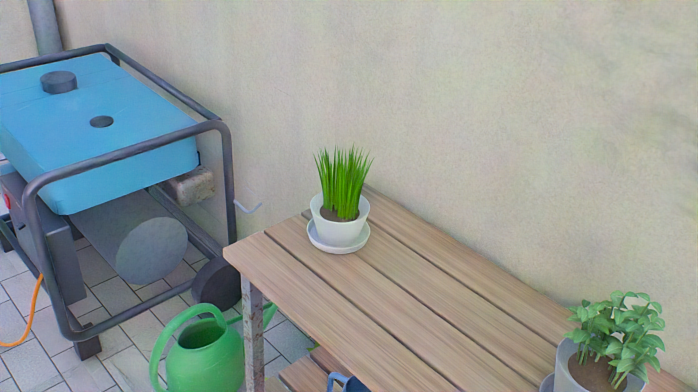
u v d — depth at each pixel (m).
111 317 1.703
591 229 1.026
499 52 1.036
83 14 2.349
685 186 0.885
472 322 1.059
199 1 1.691
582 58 0.931
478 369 0.975
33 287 1.938
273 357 1.762
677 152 0.876
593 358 0.891
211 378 1.547
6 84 1.760
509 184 1.120
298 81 1.484
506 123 1.077
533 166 1.067
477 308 1.088
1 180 1.645
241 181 1.880
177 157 1.639
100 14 2.228
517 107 1.048
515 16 0.990
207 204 2.124
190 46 1.818
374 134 1.347
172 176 1.656
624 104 0.908
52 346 1.750
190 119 1.650
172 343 1.784
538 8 0.956
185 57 1.865
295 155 1.608
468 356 0.996
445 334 1.032
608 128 0.940
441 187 1.252
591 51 0.917
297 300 1.078
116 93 1.753
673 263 0.940
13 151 1.588
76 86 1.771
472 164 1.168
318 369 1.457
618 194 0.967
